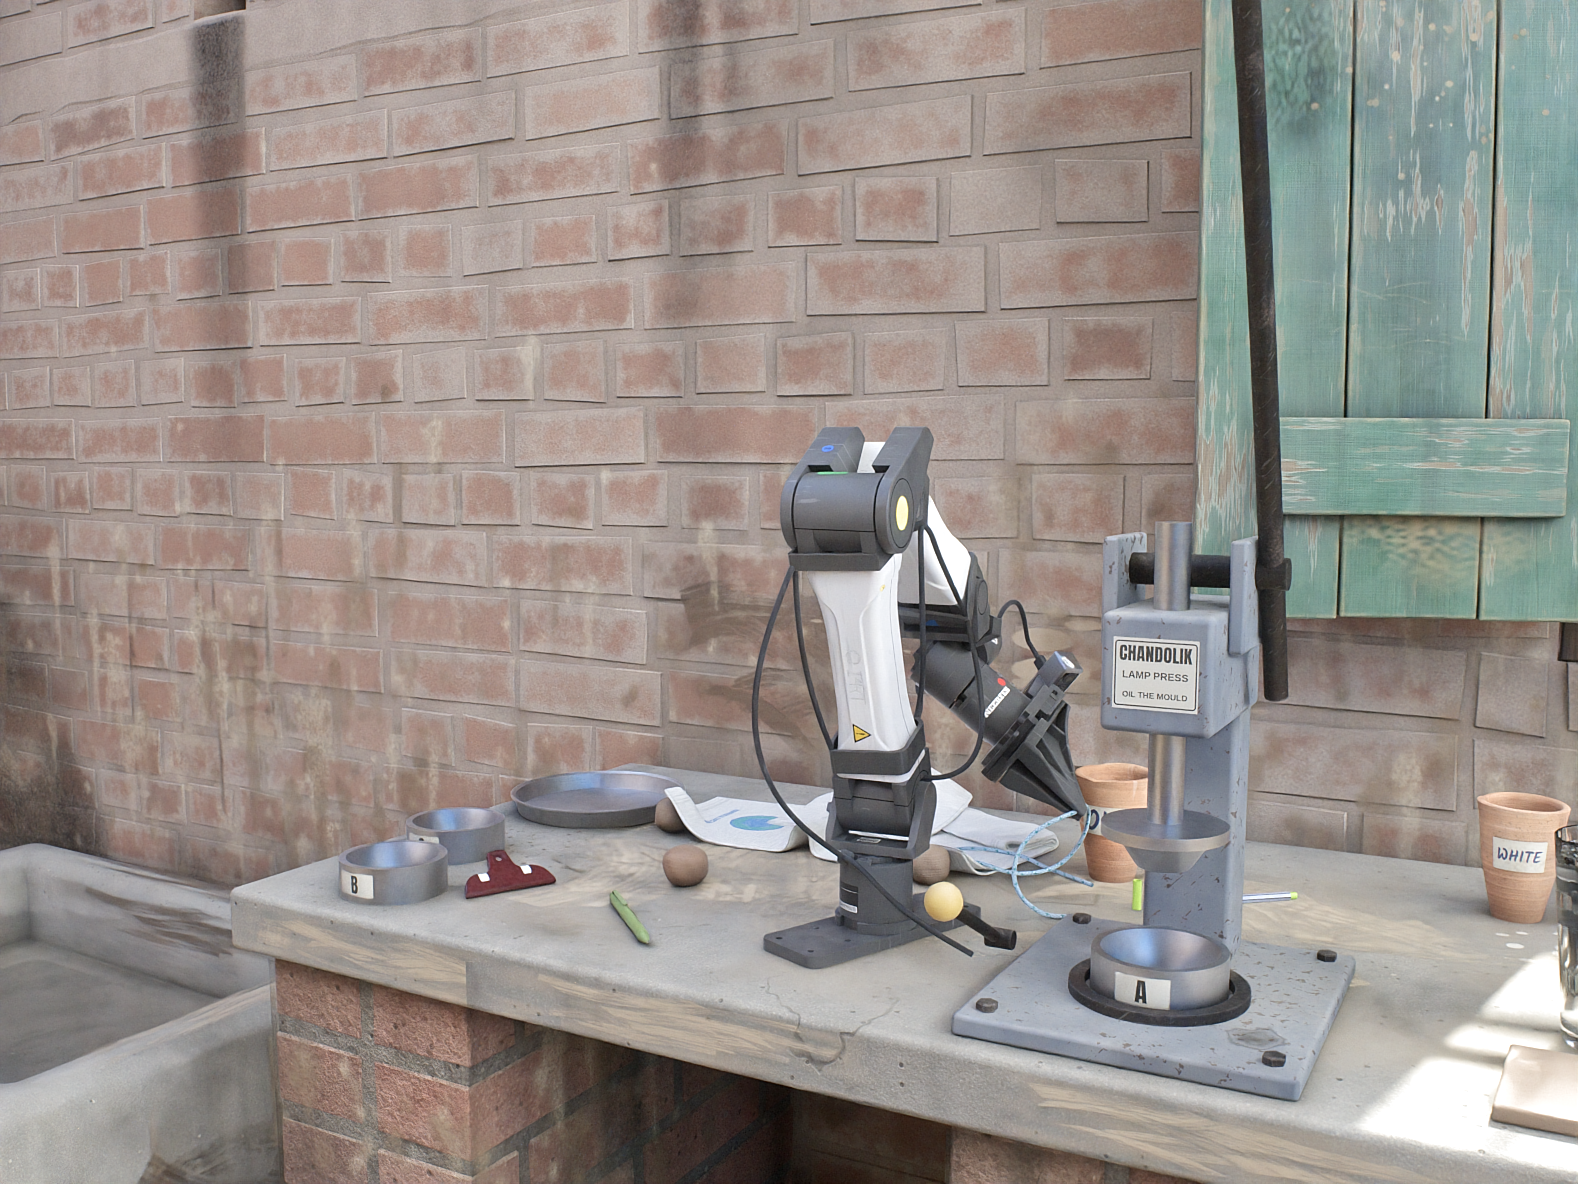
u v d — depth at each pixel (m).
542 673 2.003
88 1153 1.551
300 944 1.298
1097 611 1.612
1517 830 1.224
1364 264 1.314
